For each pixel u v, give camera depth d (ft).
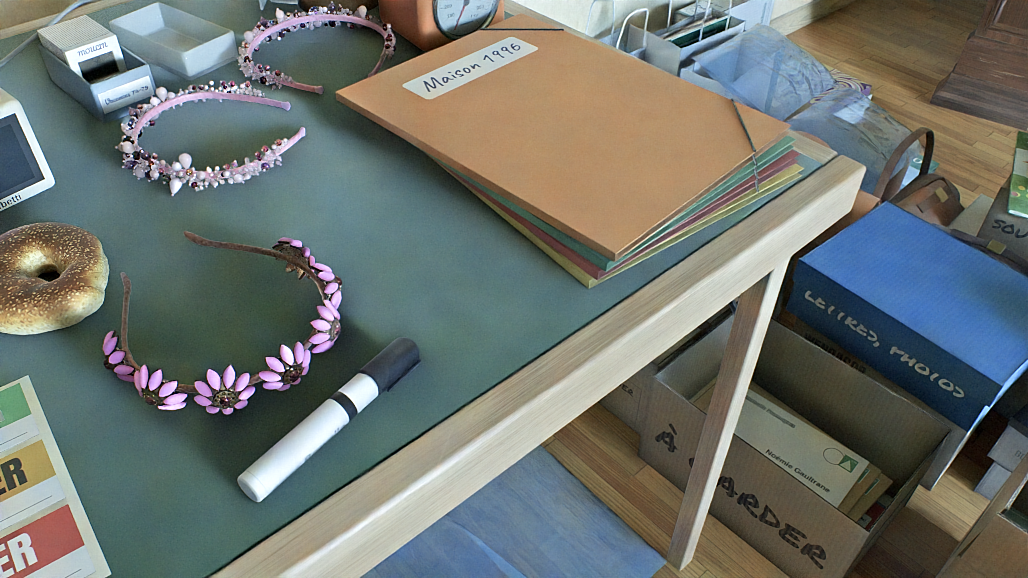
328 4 2.865
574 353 1.695
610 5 6.013
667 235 1.952
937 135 6.674
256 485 1.387
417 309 1.793
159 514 1.398
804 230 2.152
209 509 1.408
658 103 2.279
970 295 3.785
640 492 4.064
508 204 1.983
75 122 2.383
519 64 2.448
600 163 2.047
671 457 3.993
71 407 1.573
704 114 2.236
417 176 2.179
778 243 2.066
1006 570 2.788
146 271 1.880
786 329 4.046
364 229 2.005
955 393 3.587
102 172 2.185
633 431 4.350
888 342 3.770
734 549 3.827
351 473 1.469
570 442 4.293
